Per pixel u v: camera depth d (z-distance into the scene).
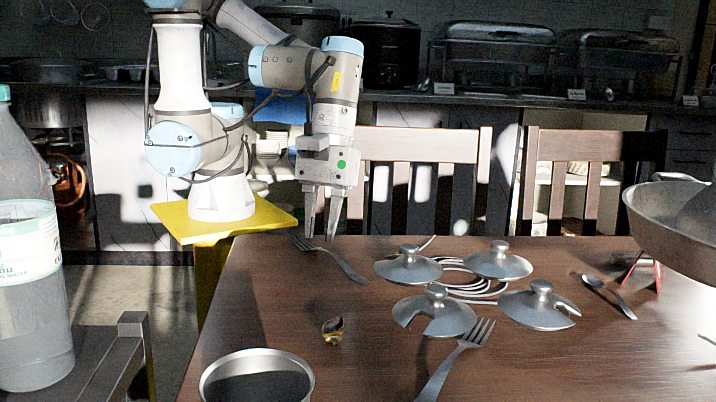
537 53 2.441
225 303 0.612
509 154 2.416
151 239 2.374
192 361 0.497
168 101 0.797
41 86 2.098
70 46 2.665
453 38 2.376
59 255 0.546
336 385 0.473
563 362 0.521
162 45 0.783
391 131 1.193
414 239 0.845
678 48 2.477
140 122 2.222
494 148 2.401
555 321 0.415
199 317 1.032
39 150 2.249
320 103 0.733
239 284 0.662
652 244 0.492
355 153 0.747
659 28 2.880
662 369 0.512
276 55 0.742
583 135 1.293
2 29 2.607
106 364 0.598
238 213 0.960
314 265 0.729
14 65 2.227
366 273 0.711
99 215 2.320
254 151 2.773
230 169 0.949
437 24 2.600
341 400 0.453
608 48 2.454
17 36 2.624
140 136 2.238
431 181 2.418
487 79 2.903
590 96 2.740
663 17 2.864
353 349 0.531
